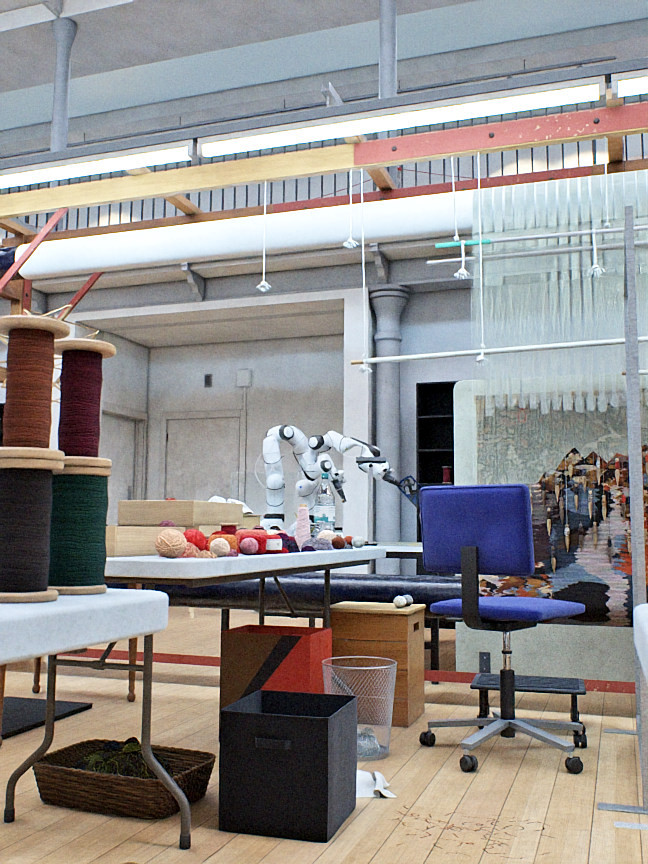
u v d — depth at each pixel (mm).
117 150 4060
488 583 3901
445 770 2905
